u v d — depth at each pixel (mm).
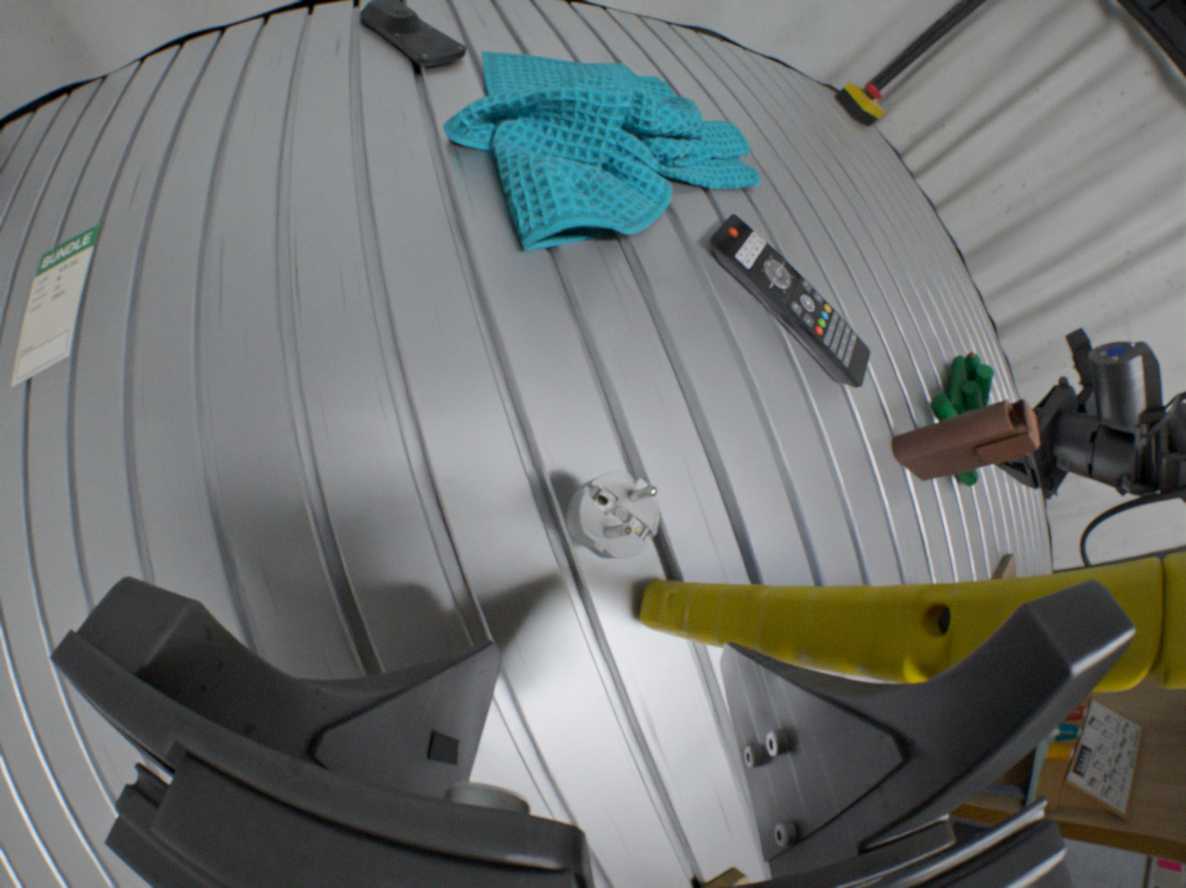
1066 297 428
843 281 367
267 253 187
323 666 161
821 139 469
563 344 239
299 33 218
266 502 167
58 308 118
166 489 146
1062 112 266
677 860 191
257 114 194
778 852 68
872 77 562
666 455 247
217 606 147
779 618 123
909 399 367
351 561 177
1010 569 387
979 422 252
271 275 186
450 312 220
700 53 417
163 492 145
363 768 54
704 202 316
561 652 202
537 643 199
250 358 175
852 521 296
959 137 495
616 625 215
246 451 167
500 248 239
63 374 120
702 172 316
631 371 251
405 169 228
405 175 227
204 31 808
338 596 175
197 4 141
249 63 206
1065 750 579
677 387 260
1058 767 583
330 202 206
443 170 251
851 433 315
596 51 334
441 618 186
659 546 246
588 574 216
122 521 131
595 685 203
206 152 176
